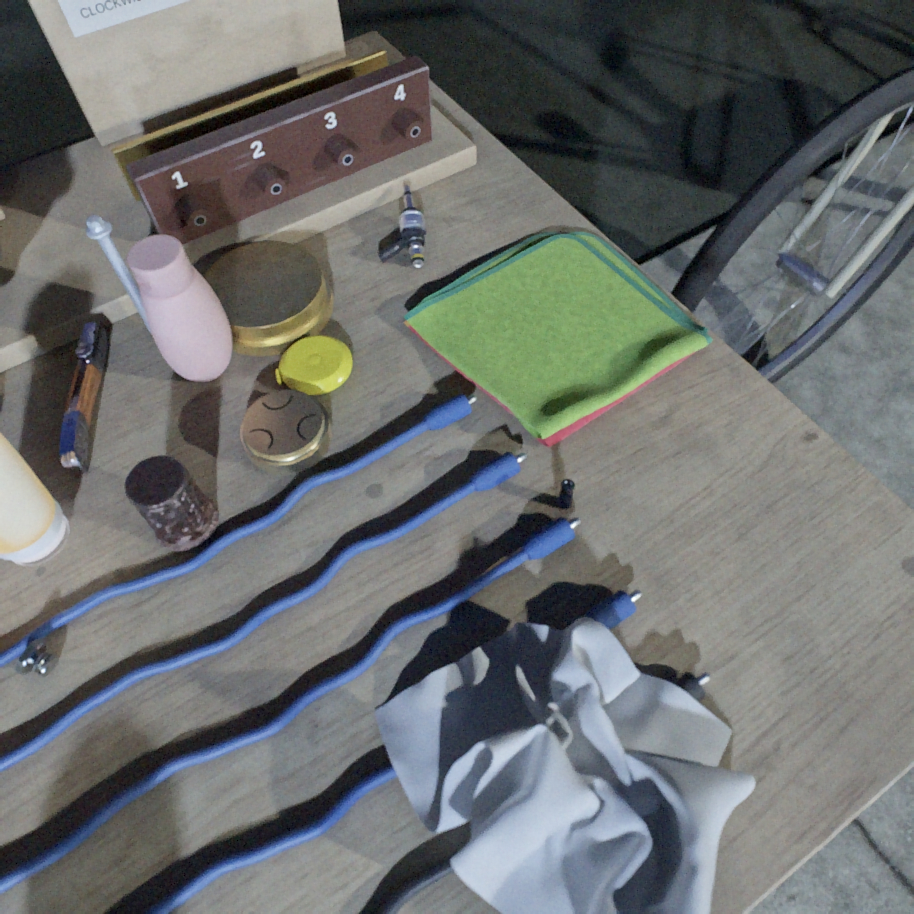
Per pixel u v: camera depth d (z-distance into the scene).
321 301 0.523
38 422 0.492
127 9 0.558
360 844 0.354
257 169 0.539
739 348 1.540
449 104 0.674
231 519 0.450
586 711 0.358
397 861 0.349
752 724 0.379
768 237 1.716
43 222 0.571
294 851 0.353
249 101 0.574
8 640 0.412
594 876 0.339
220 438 0.482
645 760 0.348
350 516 0.449
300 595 0.415
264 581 0.427
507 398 0.474
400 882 0.345
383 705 0.388
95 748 0.380
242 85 0.649
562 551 0.433
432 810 0.355
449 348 0.506
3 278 0.539
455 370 0.508
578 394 0.479
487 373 0.490
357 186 0.586
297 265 0.530
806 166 0.900
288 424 0.463
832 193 1.137
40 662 0.393
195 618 0.416
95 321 0.528
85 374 0.487
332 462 0.470
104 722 0.387
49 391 0.506
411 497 0.455
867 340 1.544
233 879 0.347
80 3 0.538
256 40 0.628
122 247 0.554
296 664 0.401
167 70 0.605
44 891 0.346
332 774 0.371
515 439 0.476
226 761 0.375
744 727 0.378
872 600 0.413
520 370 0.495
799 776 0.365
